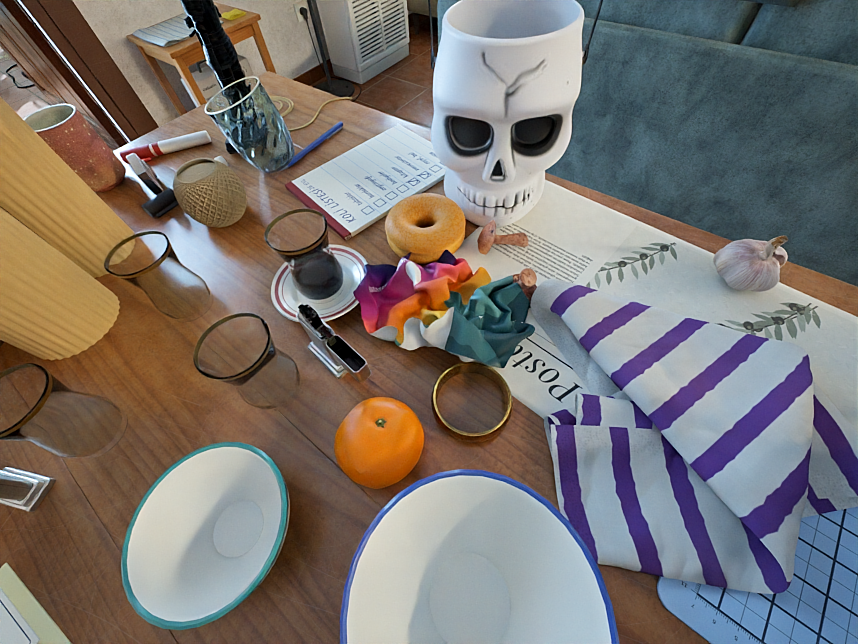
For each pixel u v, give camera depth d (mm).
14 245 307
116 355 376
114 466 313
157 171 554
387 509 222
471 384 331
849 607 229
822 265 1147
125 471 310
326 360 343
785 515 238
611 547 247
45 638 251
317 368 351
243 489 284
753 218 1176
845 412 295
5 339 344
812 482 266
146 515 251
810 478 267
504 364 336
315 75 2286
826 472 269
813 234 1106
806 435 266
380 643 212
